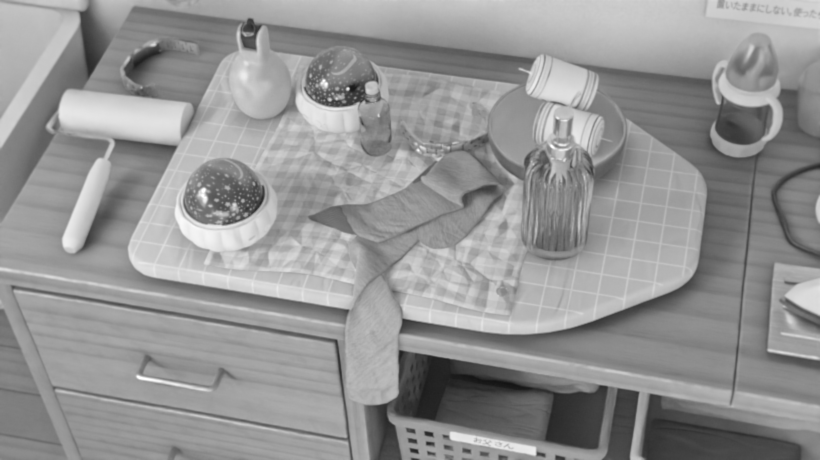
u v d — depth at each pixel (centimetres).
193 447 179.7
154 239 154.2
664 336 146.4
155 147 169.3
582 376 145.4
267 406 167.6
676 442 176.2
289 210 156.6
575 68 159.2
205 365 163.8
